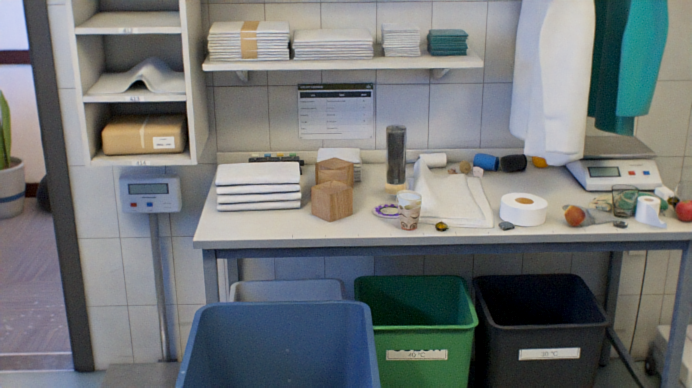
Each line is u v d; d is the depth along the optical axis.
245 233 2.590
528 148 2.927
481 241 2.583
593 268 3.434
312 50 2.788
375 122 3.176
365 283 3.072
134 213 3.270
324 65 2.763
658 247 2.656
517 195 2.715
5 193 4.967
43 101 3.081
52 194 3.227
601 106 2.826
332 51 2.801
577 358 2.798
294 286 3.049
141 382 3.269
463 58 2.825
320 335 2.583
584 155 2.945
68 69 3.058
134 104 3.104
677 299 2.739
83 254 3.325
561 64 2.579
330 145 3.201
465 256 3.392
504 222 2.621
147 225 3.291
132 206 3.148
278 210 2.765
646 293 3.486
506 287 3.081
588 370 2.820
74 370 3.511
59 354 3.634
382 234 2.579
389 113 3.164
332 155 3.032
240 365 2.605
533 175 3.074
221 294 3.412
